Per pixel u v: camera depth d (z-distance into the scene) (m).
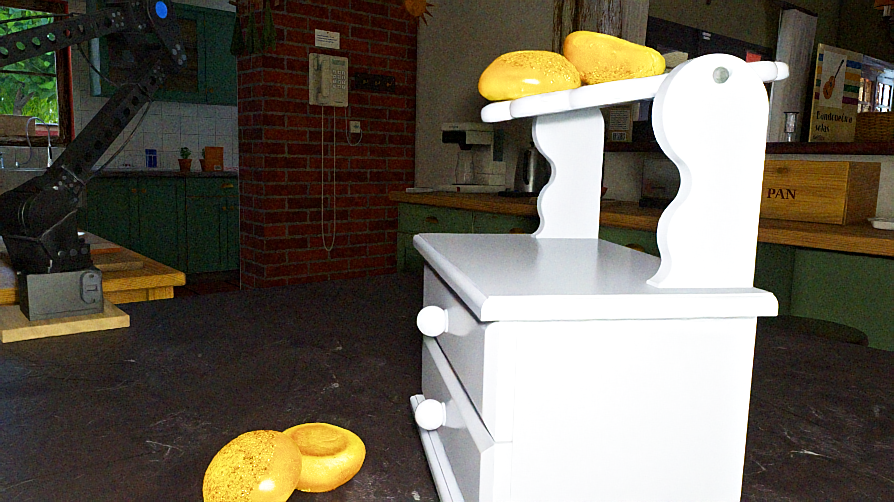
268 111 3.342
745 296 0.381
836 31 7.491
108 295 1.612
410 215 3.085
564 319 0.374
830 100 2.261
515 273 0.429
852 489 0.558
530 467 0.384
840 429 0.685
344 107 3.257
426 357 0.608
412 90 3.887
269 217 3.415
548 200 0.622
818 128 2.238
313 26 3.441
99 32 1.031
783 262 2.274
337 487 0.538
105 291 1.567
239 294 1.257
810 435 0.667
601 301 0.364
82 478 0.542
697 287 0.396
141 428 0.642
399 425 0.665
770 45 6.559
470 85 3.547
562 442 0.385
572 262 0.481
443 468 0.506
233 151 6.001
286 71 3.377
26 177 4.469
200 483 0.539
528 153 2.874
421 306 1.196
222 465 0.487
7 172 4.396
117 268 1.682
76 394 0.726
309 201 3.549
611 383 0.385
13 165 4.951
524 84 0.475
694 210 0.389
